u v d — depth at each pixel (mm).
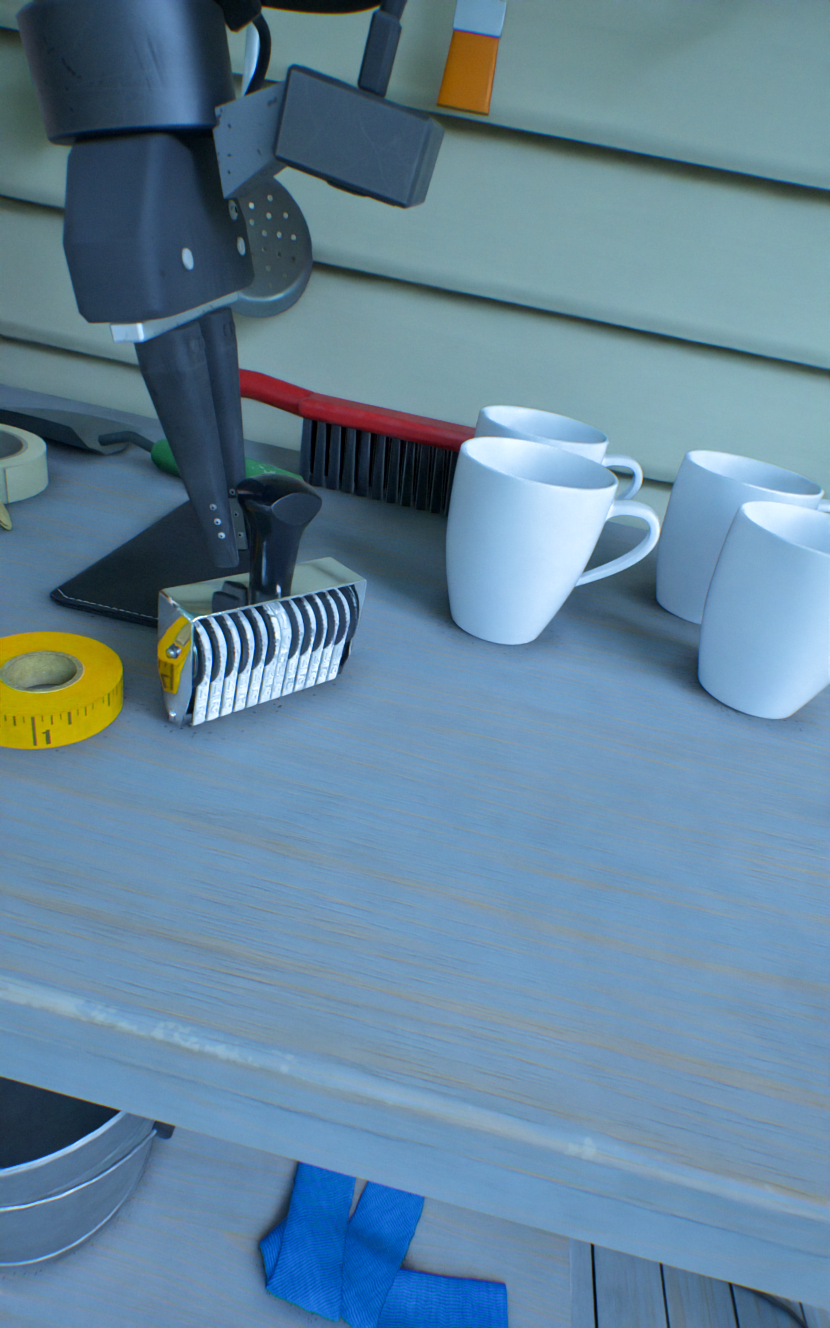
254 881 248
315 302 643
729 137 536
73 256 209
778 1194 191
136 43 197
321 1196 743
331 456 591
